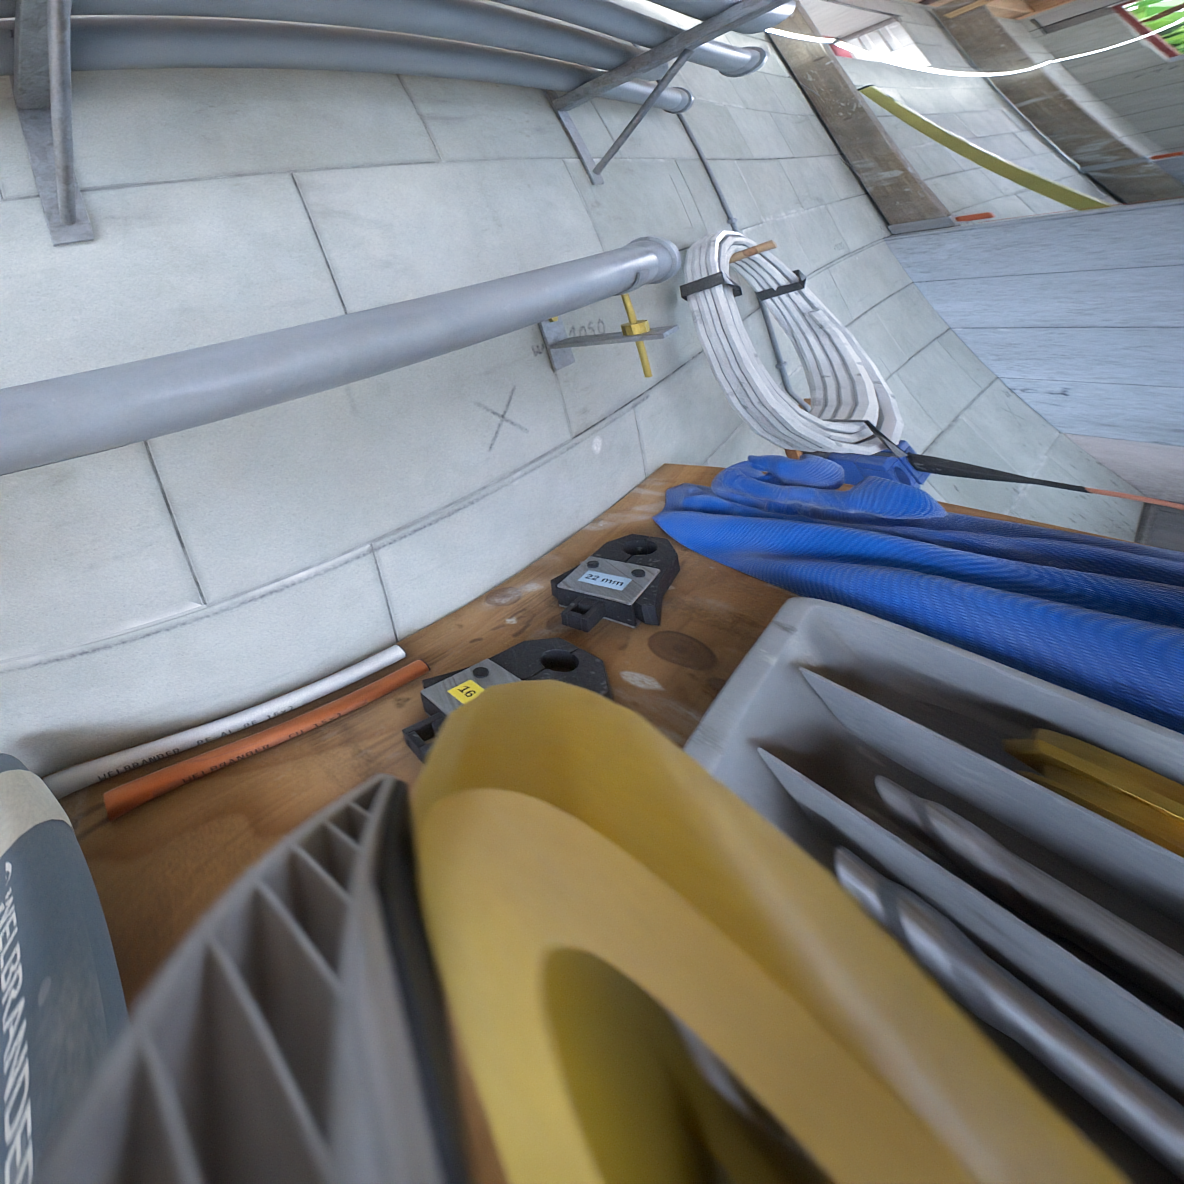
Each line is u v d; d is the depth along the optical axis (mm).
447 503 402
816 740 192
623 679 234
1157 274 979
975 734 201
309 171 435
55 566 304
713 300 509
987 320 1087
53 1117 130
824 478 317
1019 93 2275
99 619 302
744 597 267
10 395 221
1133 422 1036
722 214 743
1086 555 259
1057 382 1062
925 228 1153
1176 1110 140
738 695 192
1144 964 155
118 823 214
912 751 187
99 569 311
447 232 469
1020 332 1068
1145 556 260
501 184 514
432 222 466
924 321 1079
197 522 338
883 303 1021
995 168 1393
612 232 571
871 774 188
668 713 212
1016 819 179
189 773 233
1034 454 994
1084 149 2218
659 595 278
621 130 658
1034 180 1364
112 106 392
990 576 241
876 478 297
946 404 957
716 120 877
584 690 69
